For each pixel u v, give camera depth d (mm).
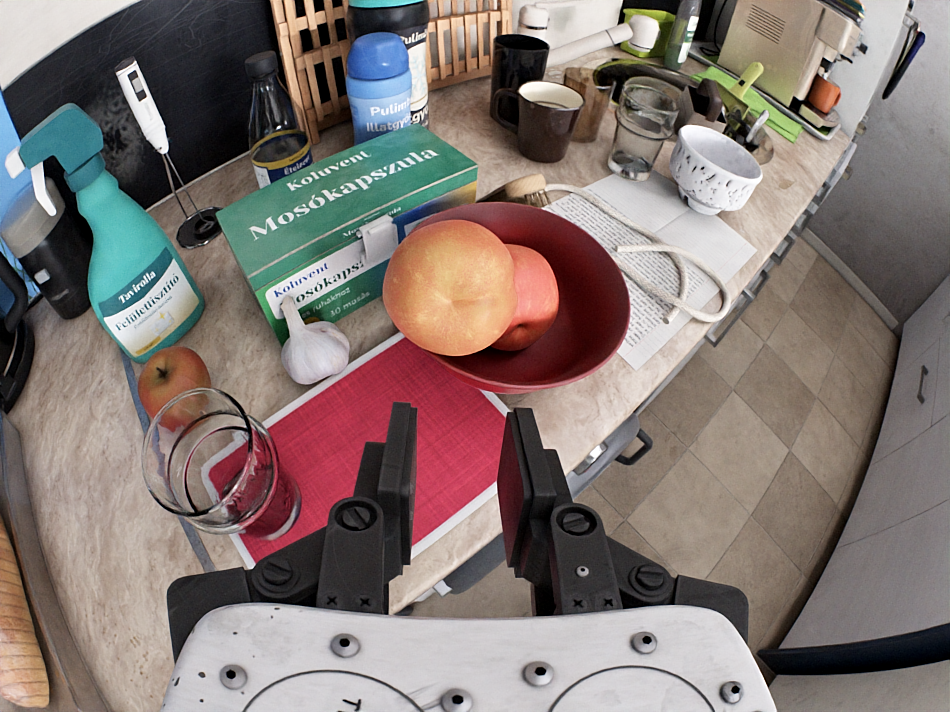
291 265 321
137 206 283
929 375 1071
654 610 65
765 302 1708
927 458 812
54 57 231
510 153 566
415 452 128
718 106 564
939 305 1235
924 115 970
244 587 75
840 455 1327
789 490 1257
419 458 341
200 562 281
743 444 1349
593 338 351
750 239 518
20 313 321
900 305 1609
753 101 811
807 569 1099
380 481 98
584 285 380
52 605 221
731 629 59
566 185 522
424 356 389
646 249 472
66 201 374
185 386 300
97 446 317
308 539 88
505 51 500
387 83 383
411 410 127
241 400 359
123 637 230
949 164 972
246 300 415
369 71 368
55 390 340
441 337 256
